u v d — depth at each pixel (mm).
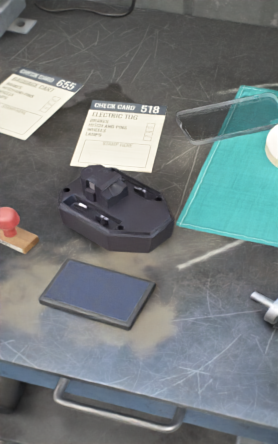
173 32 1264
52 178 1053
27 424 1529
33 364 865
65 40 1256
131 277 924
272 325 892
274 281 932
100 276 924
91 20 1291
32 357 871
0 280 942
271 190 1028
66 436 1511
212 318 900
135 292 908
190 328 891
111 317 888
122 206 953
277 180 1040
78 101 1156
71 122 1126
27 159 1078
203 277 939
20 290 932
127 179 993
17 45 1250
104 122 1123
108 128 1114
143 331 890
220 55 1222
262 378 847
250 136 1097
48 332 892
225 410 823
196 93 1163
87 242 978
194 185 1037
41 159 1078
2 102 1156
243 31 1262
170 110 1139
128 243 943
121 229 938
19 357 871
